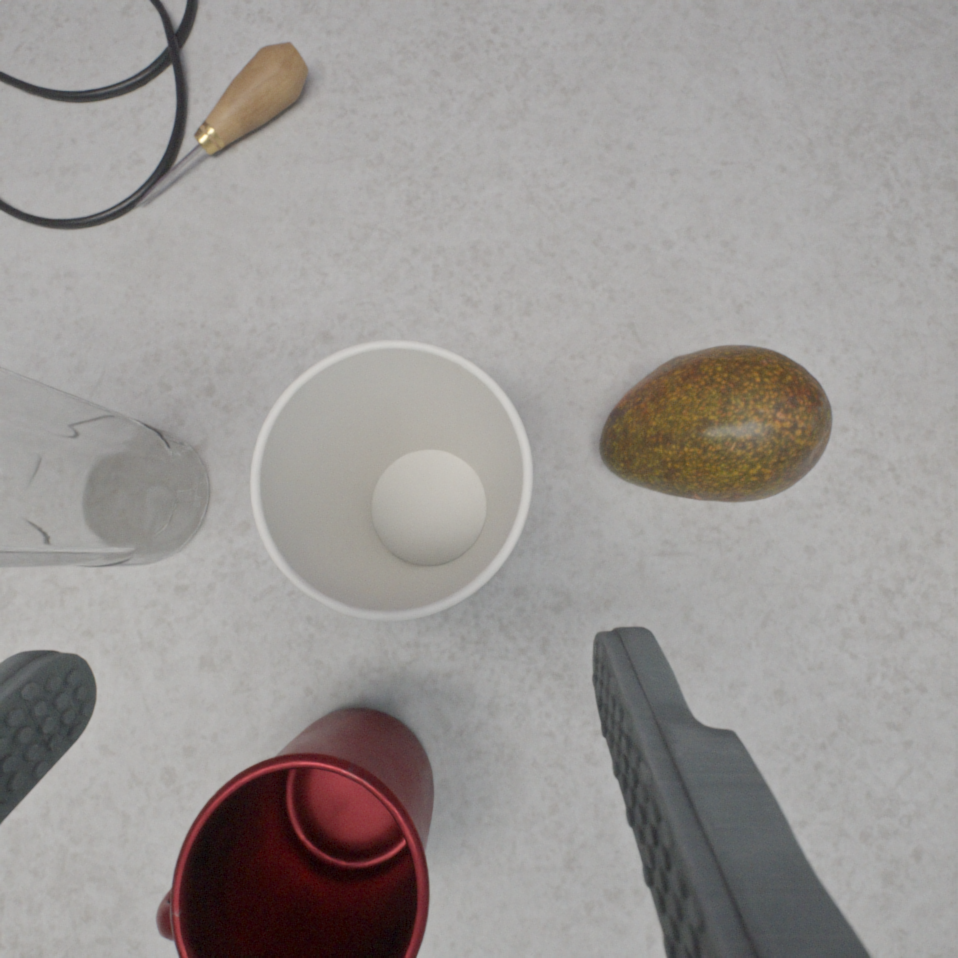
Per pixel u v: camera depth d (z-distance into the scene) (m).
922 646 0.248
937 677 0.246
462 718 0.248
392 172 0.293
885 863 0.234
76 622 0.259
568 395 0.271
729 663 0.249
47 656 0.096
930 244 0.279
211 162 0.296
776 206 0.284
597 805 0.241
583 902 0.235
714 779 0.063
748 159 0.289
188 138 0.299
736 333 0.274
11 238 0.292
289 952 0.187
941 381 0.267
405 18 0.308
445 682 0.250
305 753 0.173
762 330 0.274
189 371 0.278
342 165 0.294
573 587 0.256
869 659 0.248
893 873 0.234
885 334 0.272
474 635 0.253
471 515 0.255
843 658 0.248
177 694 0.253
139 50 0.309
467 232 0.286
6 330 0.284
